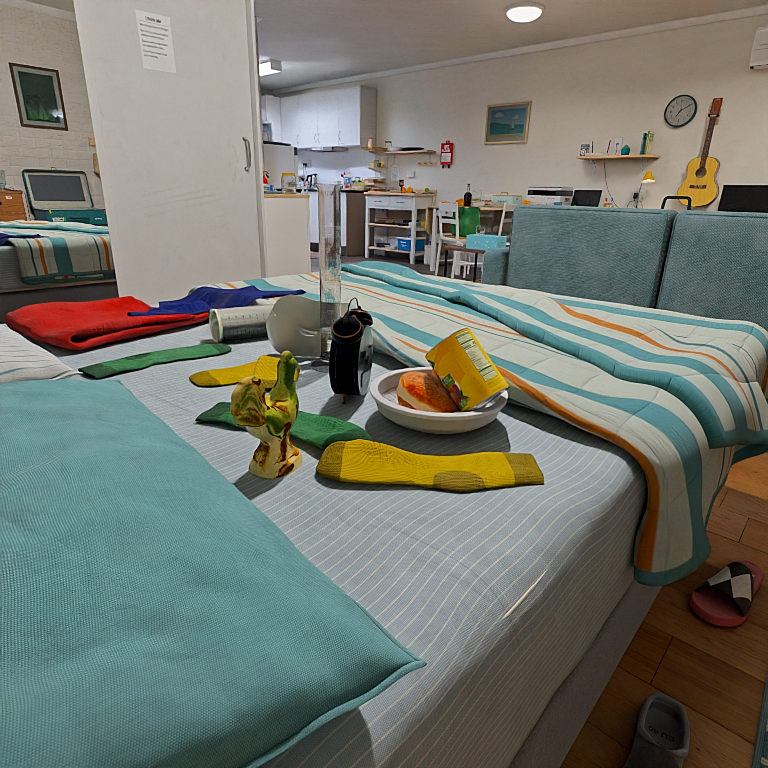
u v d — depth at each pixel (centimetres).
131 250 234.5
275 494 58.4
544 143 575.6
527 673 48.4
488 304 136.7
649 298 245.8
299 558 37.1
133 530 32.7
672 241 233.7
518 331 117.5
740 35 443.3
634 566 70.7
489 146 619.7
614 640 81.5
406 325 122.1
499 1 431.8
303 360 104.5
